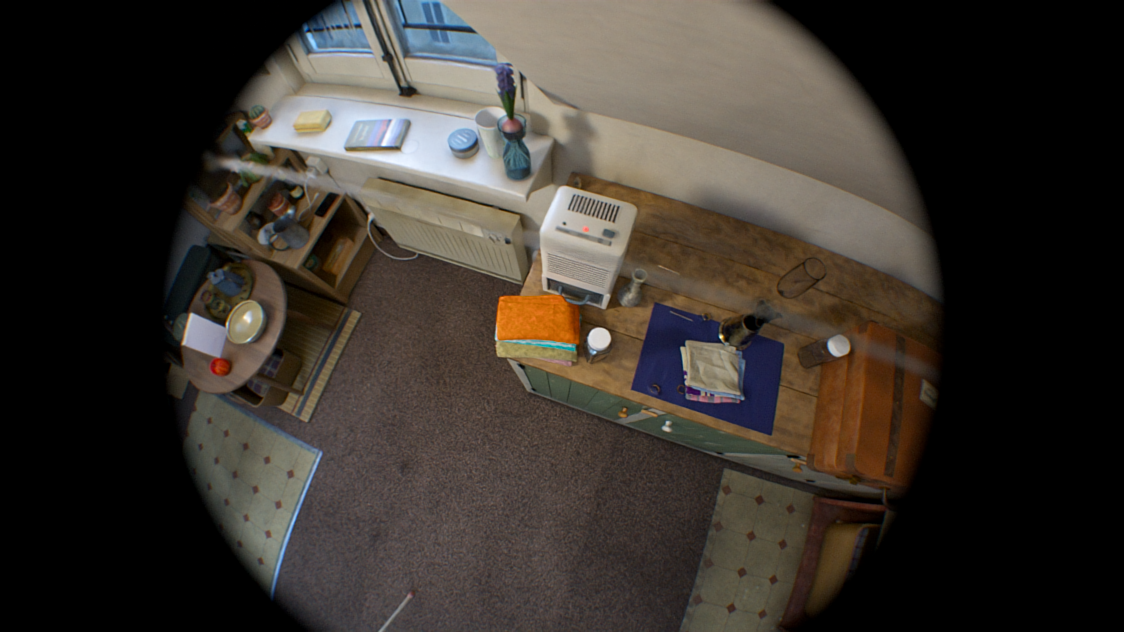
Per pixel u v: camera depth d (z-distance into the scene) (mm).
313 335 1738
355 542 1420
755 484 1472
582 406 1444
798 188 778
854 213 767
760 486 1468
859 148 399
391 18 751
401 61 868
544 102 816
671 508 1455
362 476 1515
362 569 1382
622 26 302
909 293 864
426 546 1418
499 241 1299
